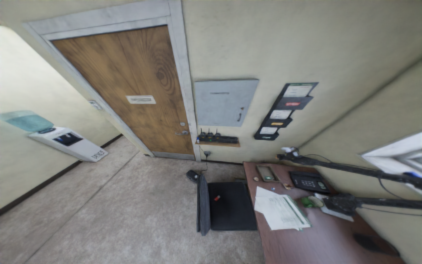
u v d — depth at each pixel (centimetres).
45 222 117.9
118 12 51.7
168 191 142.9
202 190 70.0
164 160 194.4
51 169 162.3
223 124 95.5
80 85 92.5
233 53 59.0
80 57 73.1
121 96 95.7
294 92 69.5
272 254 52.6
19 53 127.7
